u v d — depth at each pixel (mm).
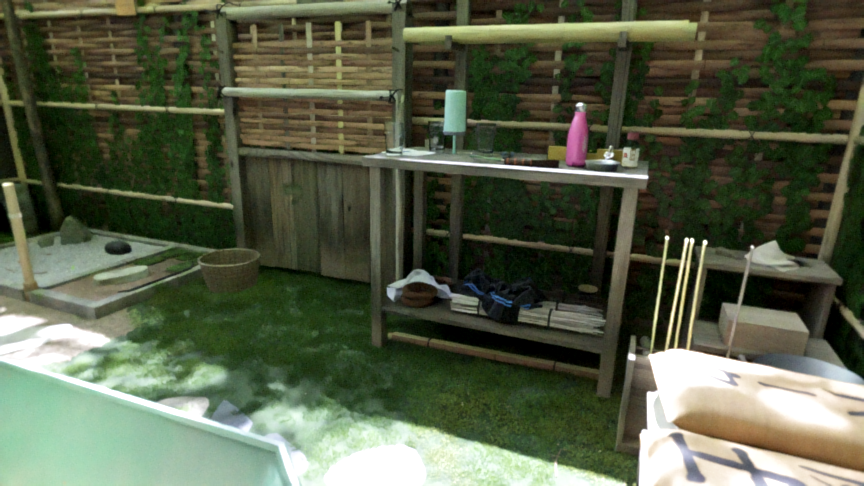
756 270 1739
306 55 2451
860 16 1772
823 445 984
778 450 1015
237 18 2521
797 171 1928
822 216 1947
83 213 3590
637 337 2200
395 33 2211
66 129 3382
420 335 2157
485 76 2313
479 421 1605
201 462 589
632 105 2083
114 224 3452
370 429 1554
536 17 2169
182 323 2216
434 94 2395
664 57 2017
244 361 1928
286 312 2351
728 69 1944
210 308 2374
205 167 3065
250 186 2796
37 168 3604
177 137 3040
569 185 2253
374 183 1867
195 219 3160
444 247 2585
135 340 2068
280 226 2792
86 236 3225
